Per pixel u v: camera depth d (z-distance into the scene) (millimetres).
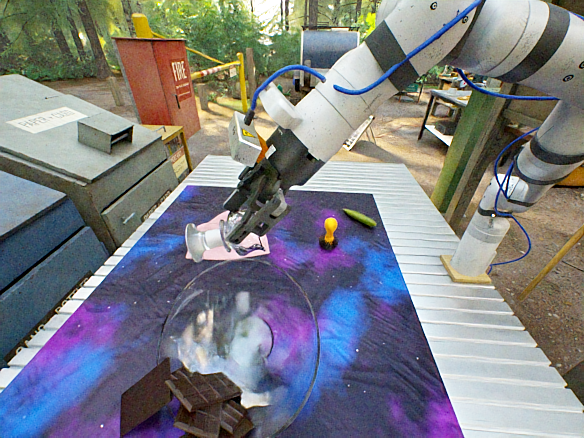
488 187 709
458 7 219
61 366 597
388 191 1340
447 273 867
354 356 629
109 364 602
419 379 590
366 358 626
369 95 268
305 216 1129
